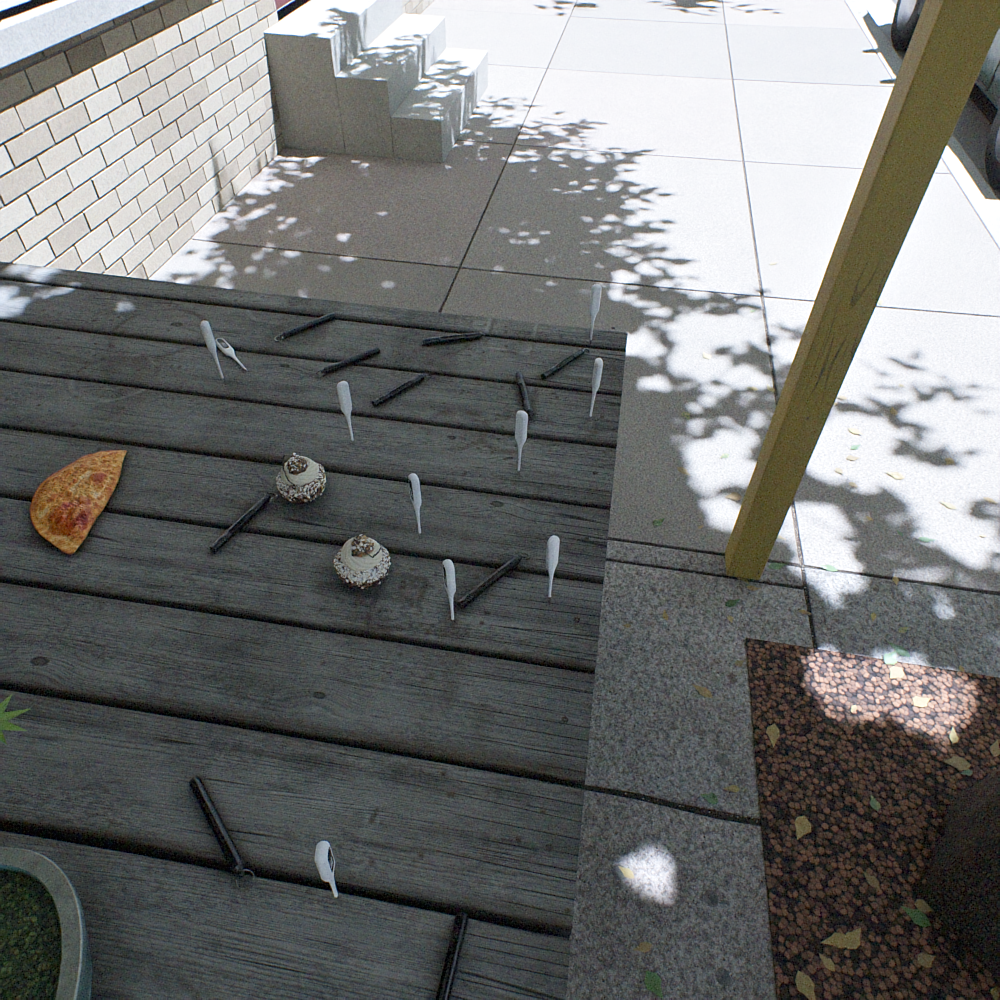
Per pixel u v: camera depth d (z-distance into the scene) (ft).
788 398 5.332
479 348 4.682
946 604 6.467
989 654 6.113
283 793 2.643
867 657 6.050
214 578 3.330
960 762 5.424
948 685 5.882
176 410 4.185
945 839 4.861
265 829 2.555
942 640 6.200
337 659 3.036
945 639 6.207
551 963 2.286
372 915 2.372
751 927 4.656
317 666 3.012
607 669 5.941
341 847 2.516
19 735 2.794
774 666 5.972
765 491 5.886
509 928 2.354
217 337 4.721
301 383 4.387
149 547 3.456
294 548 3.464
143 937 2.328
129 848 2.570
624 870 4.865
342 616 3.190
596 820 5.095
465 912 2.433
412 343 4.711
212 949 2.305
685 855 4.945
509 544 3.499
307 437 4.036
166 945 2.312
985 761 5.445
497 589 3.306
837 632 6.235
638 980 4.446
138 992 2.229
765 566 6.739
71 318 4.843
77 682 2.952
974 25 3.661
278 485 3.629
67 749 2.755
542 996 2.227
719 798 5.218
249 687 2.941
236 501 3.678
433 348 4.674
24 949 2.075
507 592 3.295
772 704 5.730
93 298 5.025
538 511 3.658
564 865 2.484
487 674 2.995
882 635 6.223
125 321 4.831
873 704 5.749
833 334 4.866
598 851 4.952
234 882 2.438
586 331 4.841
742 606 6.411
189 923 2.354
